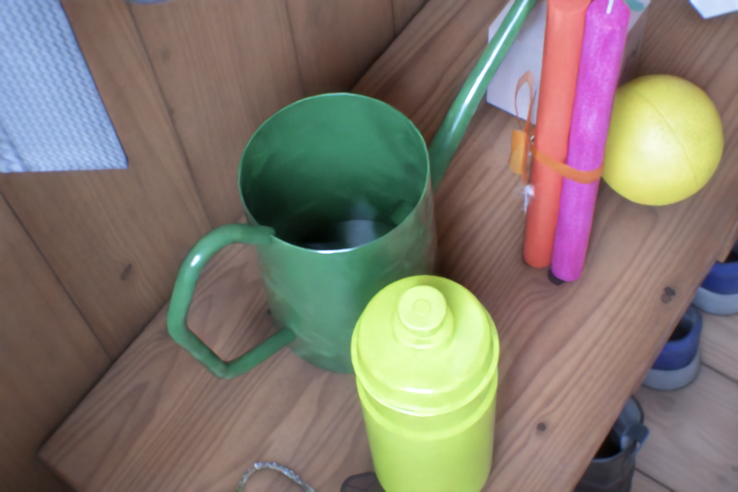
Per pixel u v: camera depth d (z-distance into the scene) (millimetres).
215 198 736
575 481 661
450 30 853
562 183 654
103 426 697
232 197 756
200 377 710
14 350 623
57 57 270
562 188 649
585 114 574
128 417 699
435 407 507
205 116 677
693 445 1134
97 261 651
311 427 686
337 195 731
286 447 680
